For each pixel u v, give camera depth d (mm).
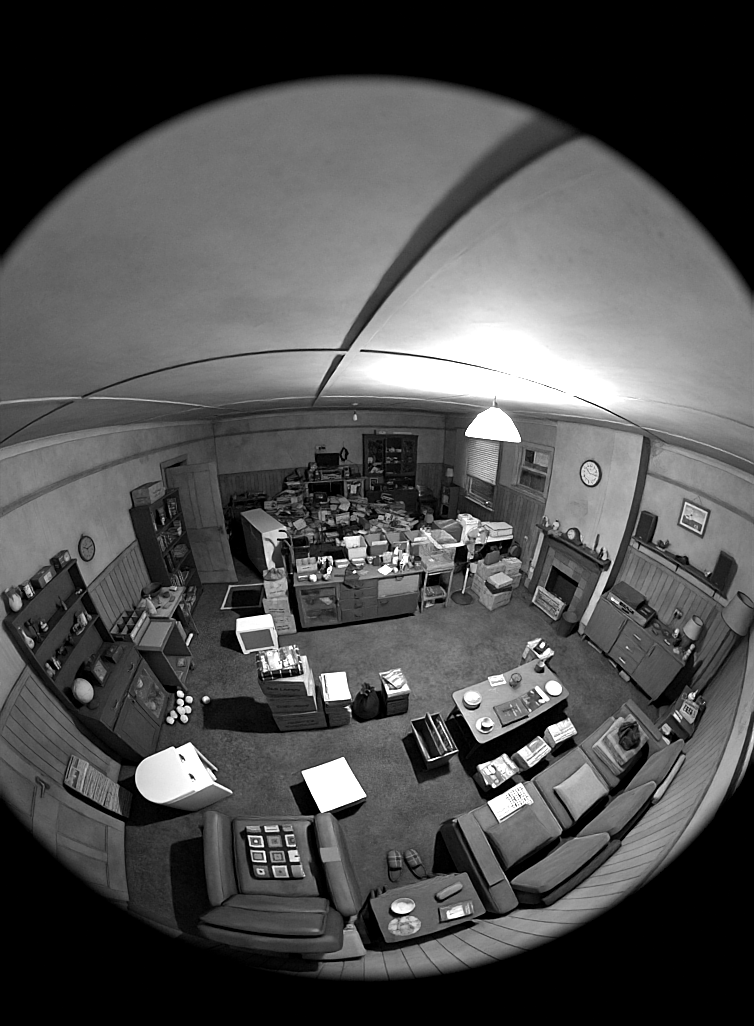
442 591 3658
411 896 398
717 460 944
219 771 1419
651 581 1976
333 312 498
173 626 2152
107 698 1090
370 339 722
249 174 72
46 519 1072
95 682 1133
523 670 2032
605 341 358
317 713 1901
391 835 1050
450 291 363
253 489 6375
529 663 2095
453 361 932
